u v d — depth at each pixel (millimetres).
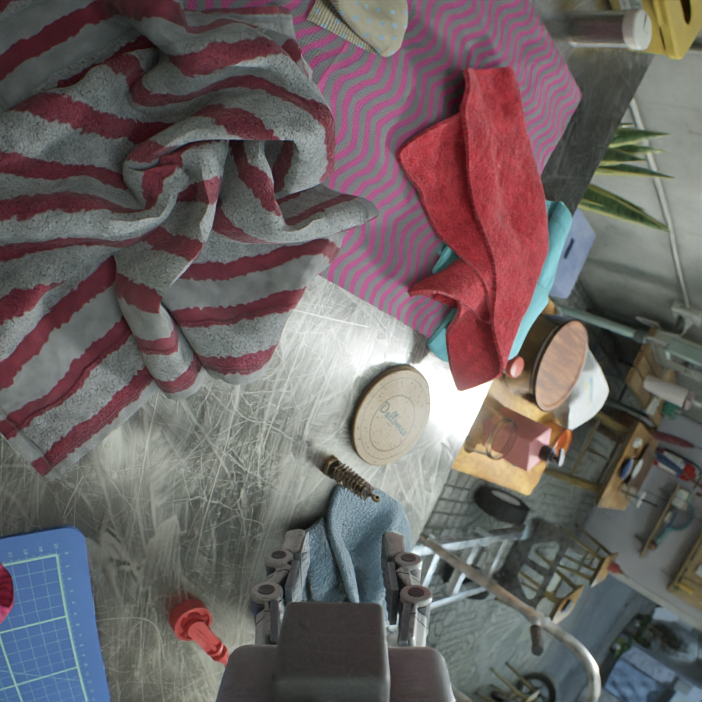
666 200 1009
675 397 1981
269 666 139
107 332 193
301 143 158
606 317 2080
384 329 351
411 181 286
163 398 242
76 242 146
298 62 149
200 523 306
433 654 158
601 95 372
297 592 220
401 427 417
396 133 255
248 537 349
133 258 171
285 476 350
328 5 163
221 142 158
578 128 379
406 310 356
